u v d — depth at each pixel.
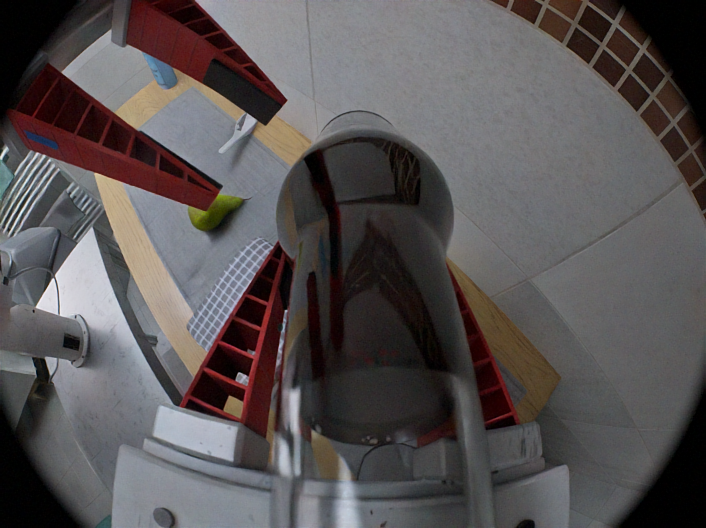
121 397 0.391
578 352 0.310
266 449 0.078
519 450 0.055
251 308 0.097
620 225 0.164
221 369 0.082
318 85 0.363
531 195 0.236
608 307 0.222
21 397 0.672
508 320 0.415
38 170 0.679
